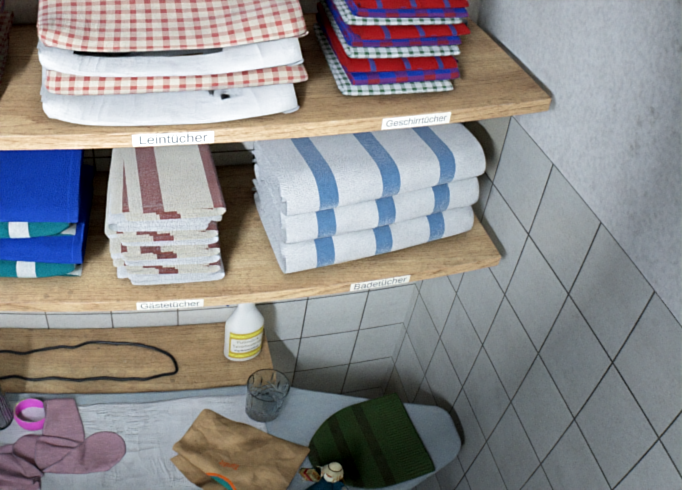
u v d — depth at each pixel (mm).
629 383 655
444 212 1015
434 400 1276
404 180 944
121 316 1409
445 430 1074
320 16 1046
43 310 930
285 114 851
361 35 847
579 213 838
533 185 975
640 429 606
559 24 912
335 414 1139
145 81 819
